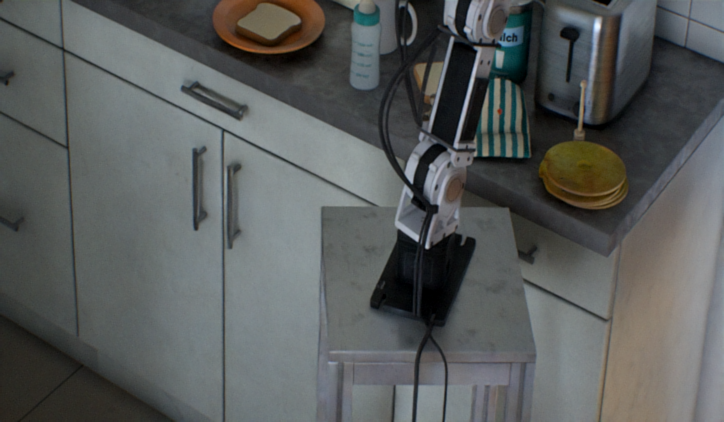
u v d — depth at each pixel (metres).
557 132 3.023
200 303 3.539
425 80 2.554
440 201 2.565
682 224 3.136
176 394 3.698
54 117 3.610
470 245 2.719
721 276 3.432
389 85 2.494
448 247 2.607
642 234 2.938
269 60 3.166
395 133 2.993
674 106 3.113
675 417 3.471
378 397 3.316
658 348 3.221
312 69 3.149
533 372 2.553
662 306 3.167
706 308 3.452
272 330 3.433
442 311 2.583
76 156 3.613
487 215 2.805
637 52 3.063
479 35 2.506
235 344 3.519
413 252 2.606
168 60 3.333
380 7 3.158
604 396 3.000
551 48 3.003
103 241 3.661
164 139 3.424
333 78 3.128
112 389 3.917
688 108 3.110
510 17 3.071
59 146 3.636
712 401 3.558
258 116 3.238
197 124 3.349
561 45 2.988
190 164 3.403
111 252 3.658
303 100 3.095
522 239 2.953
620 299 2.928
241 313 3.472
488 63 2.549
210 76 3.278
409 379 2.547
